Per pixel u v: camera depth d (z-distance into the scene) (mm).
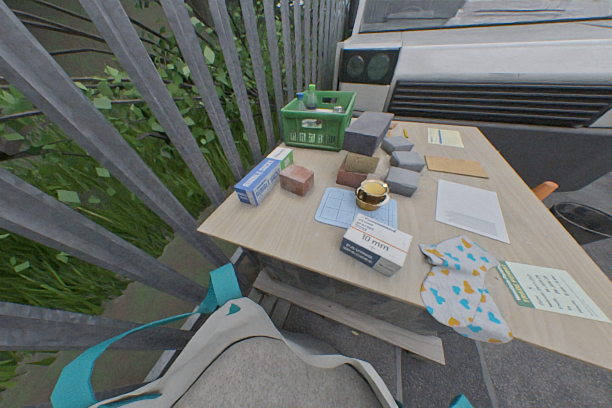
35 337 294
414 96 1046
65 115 264
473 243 423
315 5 963
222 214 534
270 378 519
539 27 1089
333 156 759
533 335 296
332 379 511
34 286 1039
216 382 519
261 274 1007
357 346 860
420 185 593
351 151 519
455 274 369
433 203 530
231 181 1867
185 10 379
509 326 306
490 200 526
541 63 837
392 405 250
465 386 747
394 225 472
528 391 730
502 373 772
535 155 1046
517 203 515
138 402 311
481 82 913
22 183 248
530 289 347
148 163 1960
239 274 910
